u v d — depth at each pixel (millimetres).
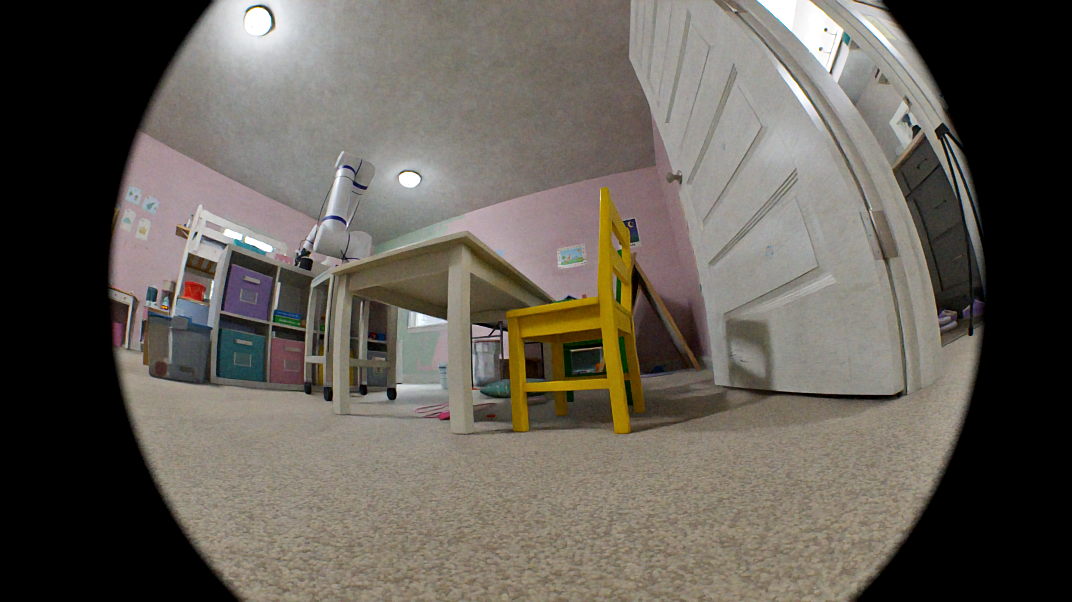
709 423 516
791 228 526
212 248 1755
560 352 937
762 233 656
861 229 309
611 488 292
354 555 132
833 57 1141
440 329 4530
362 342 1591
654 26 1015
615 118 3043
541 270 4154
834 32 963
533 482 333
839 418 287
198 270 1991
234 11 739
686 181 1161
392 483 298
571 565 151
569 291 3936
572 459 424
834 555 69
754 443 331
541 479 343
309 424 549
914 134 503
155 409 203
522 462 422
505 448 513
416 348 4645
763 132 556
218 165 2297
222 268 973
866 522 75
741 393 778
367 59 1902
